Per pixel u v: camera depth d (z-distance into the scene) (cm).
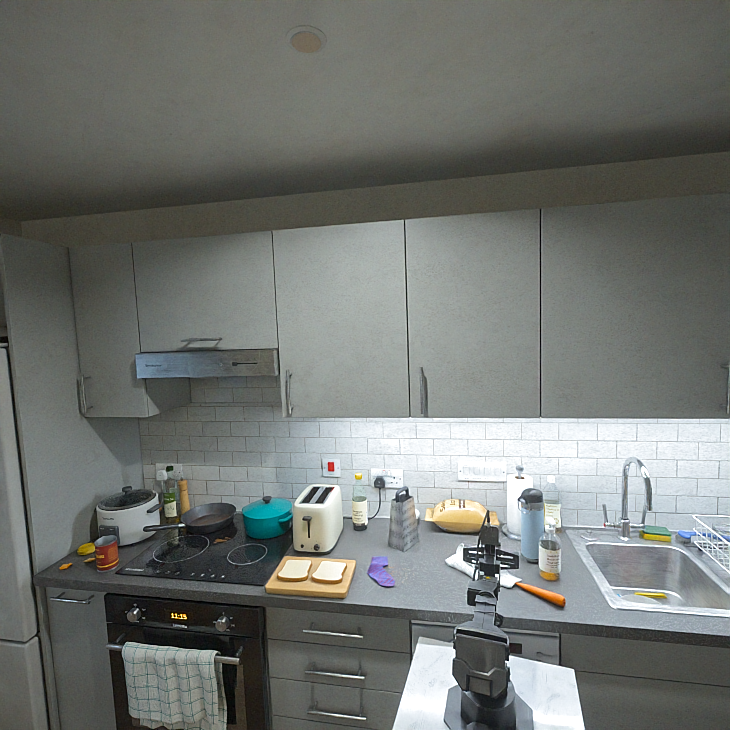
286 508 181.0
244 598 140.1
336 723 142.7
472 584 101.3
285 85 103.9
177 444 208.7
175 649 140.0
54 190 171.2
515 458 179.8
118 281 170.1
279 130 127.1
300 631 142.0
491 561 109.6
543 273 141.1
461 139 137.9
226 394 201.5
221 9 78.7
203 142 133.2
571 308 140.5
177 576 150.8
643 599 145.7
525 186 170.2
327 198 185.0
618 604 128.0
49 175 155.4
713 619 120.6
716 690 119.8
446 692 108.2
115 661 151.6
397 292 150.4
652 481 170.9
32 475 156.1
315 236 153.9
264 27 83.8
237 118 119.0
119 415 175.7
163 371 166.0
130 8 77.7
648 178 162.1
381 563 153.8
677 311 134.9
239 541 174.4
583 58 97.5
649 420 169.0
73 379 174.3
